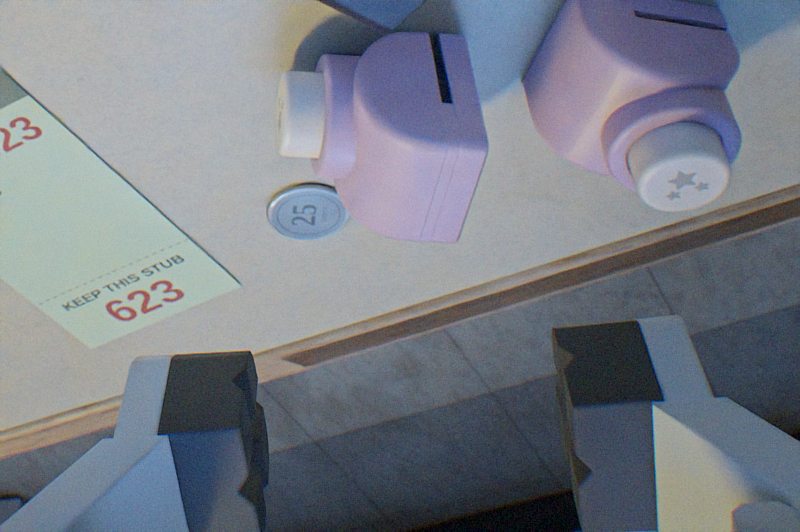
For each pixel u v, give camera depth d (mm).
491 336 1999
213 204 399
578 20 331
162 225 405
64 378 462
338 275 420
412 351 2029
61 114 375
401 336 440
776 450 129
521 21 347
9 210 402
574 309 1950
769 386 2073
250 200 397
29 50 359
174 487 152
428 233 339
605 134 329
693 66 321
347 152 335
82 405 473
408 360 2045
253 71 362
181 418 152
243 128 376
